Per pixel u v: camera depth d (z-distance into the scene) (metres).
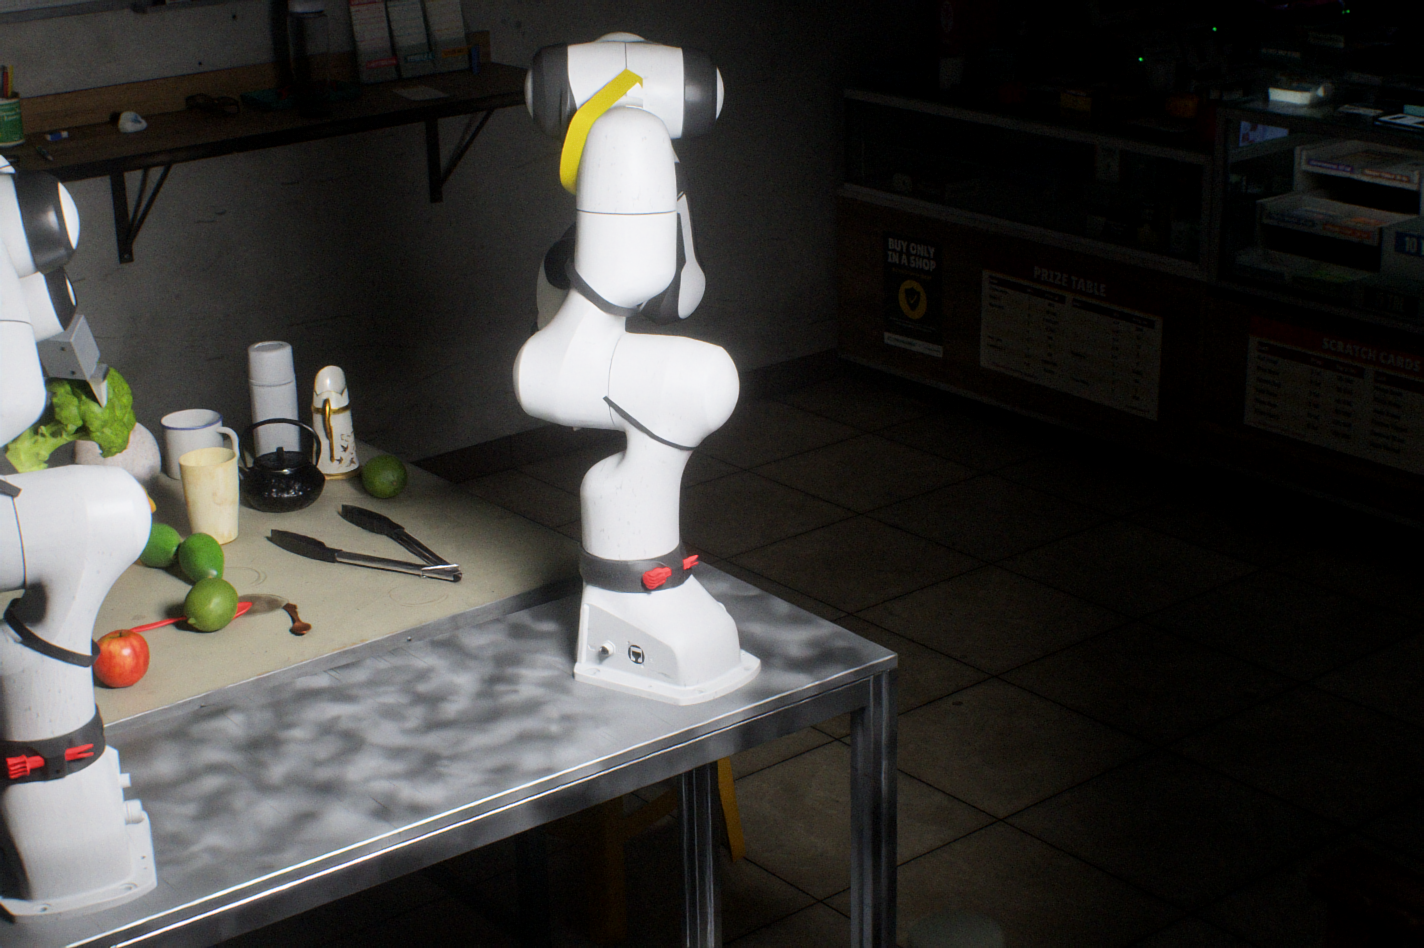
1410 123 4.662
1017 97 5.504
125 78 4.716
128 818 2.256
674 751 2.515
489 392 5.487
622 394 2.533
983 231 5.611
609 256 2.505
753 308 5.943
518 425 5.566
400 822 2.331
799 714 2.614
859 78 5.971
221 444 3.380
